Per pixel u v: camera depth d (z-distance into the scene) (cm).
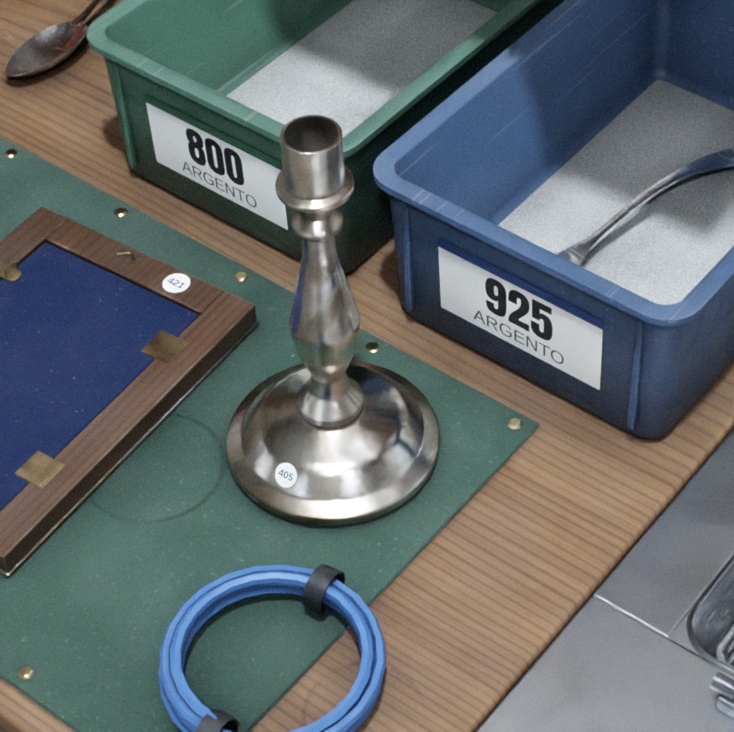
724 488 91.8
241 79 115.4
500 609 87.3
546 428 95.1
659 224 104.6
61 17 122.1
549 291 91.1
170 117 103.4
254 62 116.0
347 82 114.8
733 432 94.4
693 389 94.0
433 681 84.6
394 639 86.3
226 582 86.0
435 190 99.0
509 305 93.9
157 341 97.9
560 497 91.9
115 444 93.0
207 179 104.9
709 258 102.5
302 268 85.2
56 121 114.3
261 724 83.3
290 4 116.6
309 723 83.3
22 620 87.5
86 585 88.8
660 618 86.5
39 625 87.2
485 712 83.4
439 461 93.4
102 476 93.1
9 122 114.5
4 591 88.7
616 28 108.0
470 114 98.7
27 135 113.5
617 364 91.2
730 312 92.9
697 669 84.4
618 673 84.5
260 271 104.1
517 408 96.1
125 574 89.2
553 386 95.9
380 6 120.4
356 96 113.8
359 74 115.4
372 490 90.6
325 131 81.3
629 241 103.7
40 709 84.3
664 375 90.0
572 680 84.3
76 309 99.9
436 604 87.6
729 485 92.0
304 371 94.6
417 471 91.7
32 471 91.8
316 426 91.1
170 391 95.6
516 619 86.8
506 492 92.2
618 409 93.4
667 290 100.9
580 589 87.9
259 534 90.6
